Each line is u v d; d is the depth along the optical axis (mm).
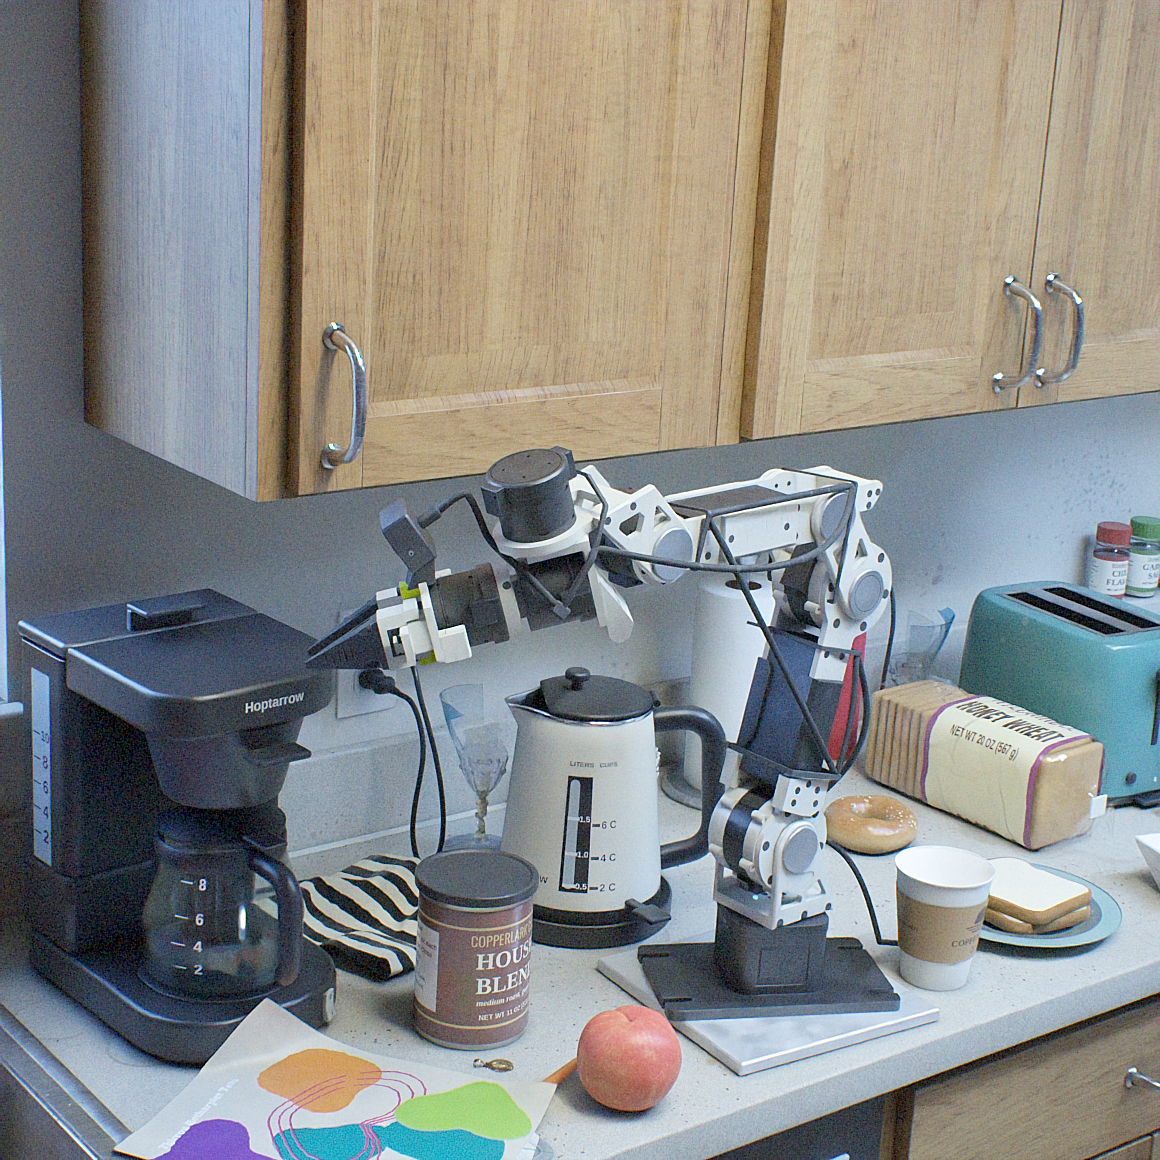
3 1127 1796
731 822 1897
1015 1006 1981
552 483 1616
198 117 1731
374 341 1750
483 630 1660
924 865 2041
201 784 1772
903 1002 1948
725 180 1916
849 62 1975
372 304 1740
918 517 2677
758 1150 1848
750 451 2480
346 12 1651
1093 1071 2113
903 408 2124
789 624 1910
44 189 1899
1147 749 2448
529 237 1807
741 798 1905
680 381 1944
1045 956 2083
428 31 1699
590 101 1809
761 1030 1884
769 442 2494
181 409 1819
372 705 2246
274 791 1809
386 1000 1927
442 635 1620
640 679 2468
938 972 1993
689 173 1890
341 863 2200
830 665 1871
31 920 1923
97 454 1993
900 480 2641
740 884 1920
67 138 1900
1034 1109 2070
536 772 2040
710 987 1934
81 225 1928
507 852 1898
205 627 1869
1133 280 2283
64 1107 1725
